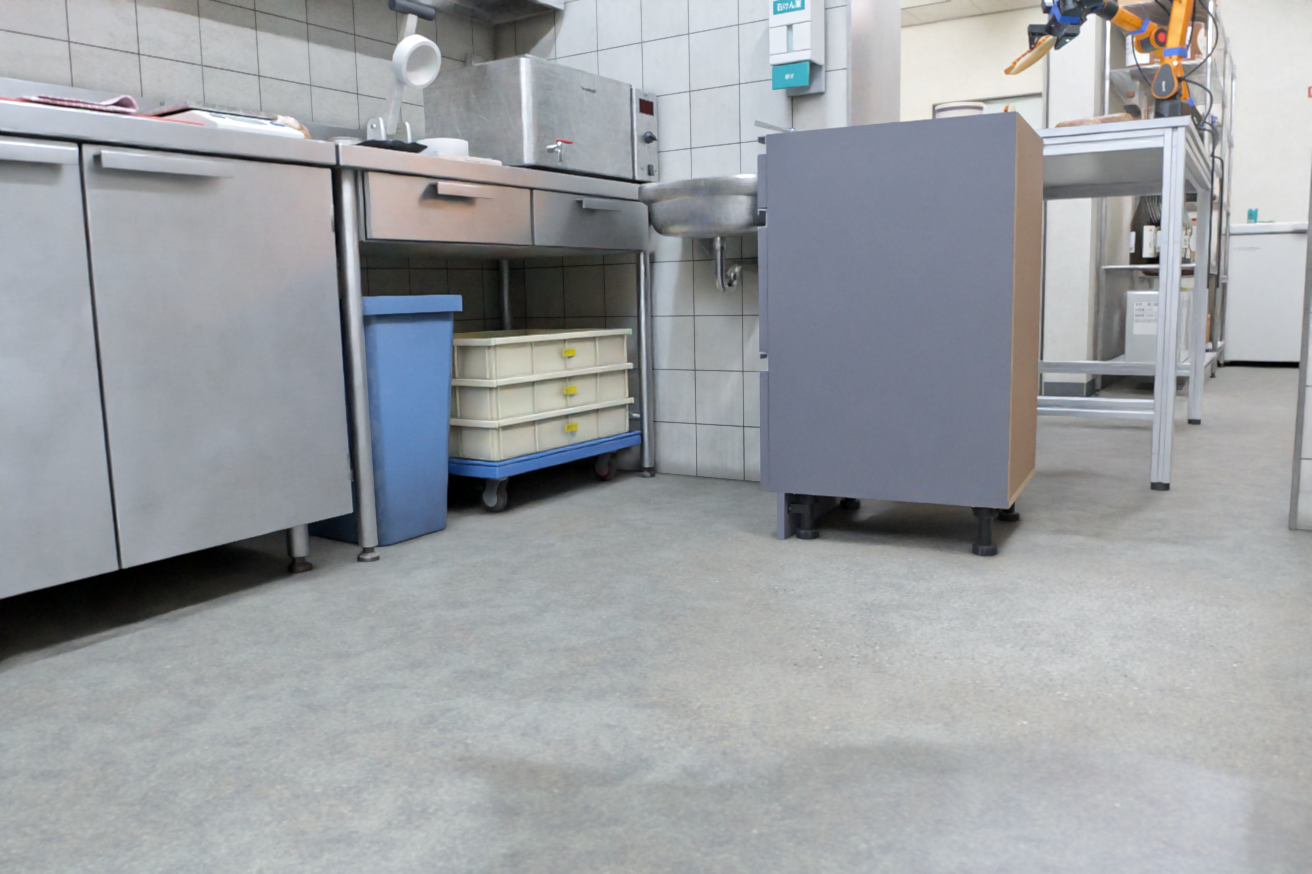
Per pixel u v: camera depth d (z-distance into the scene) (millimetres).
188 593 1782
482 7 2895
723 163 2646
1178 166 2348
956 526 2154
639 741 1151
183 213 1576
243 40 2290
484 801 1019
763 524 2220
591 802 1013
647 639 1495
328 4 2483
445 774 1080
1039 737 1130
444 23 2822
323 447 1838
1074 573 1776
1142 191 3600
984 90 7263
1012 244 1788
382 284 2694
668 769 1081
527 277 3057
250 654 1463
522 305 3082
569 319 2991
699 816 980
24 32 1885
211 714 1248
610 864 900
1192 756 1069
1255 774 1023
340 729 1199
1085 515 2224
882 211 1887
